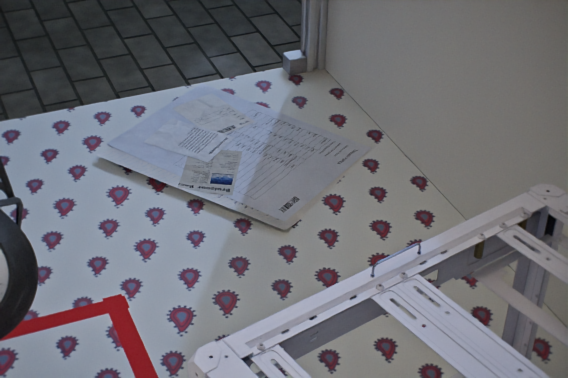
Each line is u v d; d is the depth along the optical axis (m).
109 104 1.482
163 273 1.180
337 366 1.064
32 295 0.683
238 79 1.546
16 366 1.057
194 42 3.192
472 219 0.795
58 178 1.330
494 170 1.184
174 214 1.271
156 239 1.230
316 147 1.396
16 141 1.399
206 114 1.460
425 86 1.292
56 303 1.136
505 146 1.151
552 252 0.771
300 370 0.668
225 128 1.431
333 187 1.323
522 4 1.061
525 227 0.809
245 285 1.165
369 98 1.452
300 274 1.182
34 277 0.680
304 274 1.182
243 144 1.400
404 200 1.303
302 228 1.252
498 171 1.176
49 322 1.111
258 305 1.138
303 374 0.665
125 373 1.052
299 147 1.396
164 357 1.071
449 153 1.273
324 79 1.550
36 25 3.264
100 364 1.061
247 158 1.372
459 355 0.682
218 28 3.265
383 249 1.222
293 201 1.295
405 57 1.325
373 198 1.305
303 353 0.736
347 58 1.491
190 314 1.125
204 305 1.137
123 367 1.058
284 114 1.466
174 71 3.036
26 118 1.447
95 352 1.075
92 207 1.280
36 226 1.247
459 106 1.225
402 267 0.748
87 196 1.299
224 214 1.273
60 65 3.057
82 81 2.981
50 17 3.310
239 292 1.155
